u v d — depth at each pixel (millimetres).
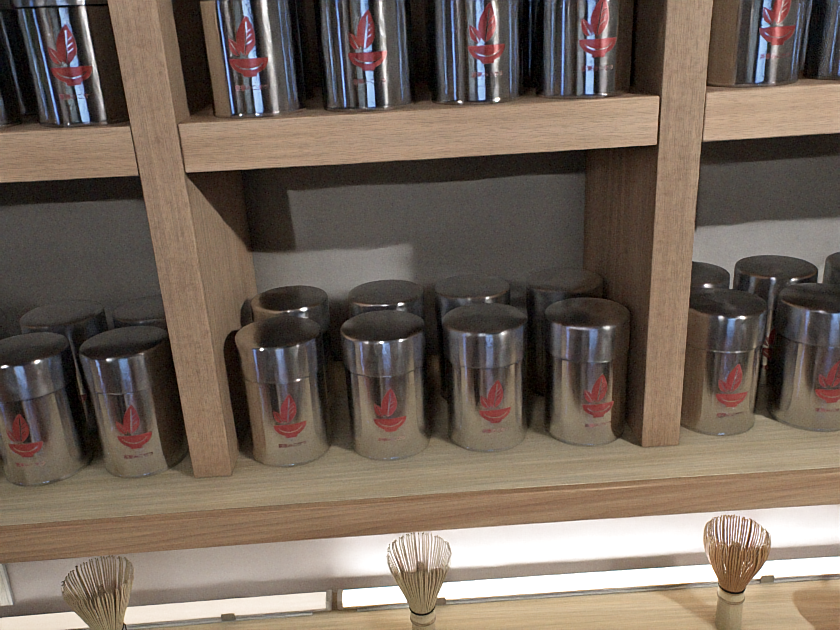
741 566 734
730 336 621
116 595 723
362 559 851
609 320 618
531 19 617
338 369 810
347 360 626
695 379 646
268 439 635
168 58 529
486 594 838
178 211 557
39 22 520
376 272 799
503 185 773
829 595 827
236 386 672
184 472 644
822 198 792
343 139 545
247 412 645
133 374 609
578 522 847
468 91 548
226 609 831
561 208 784
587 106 545
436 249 793
